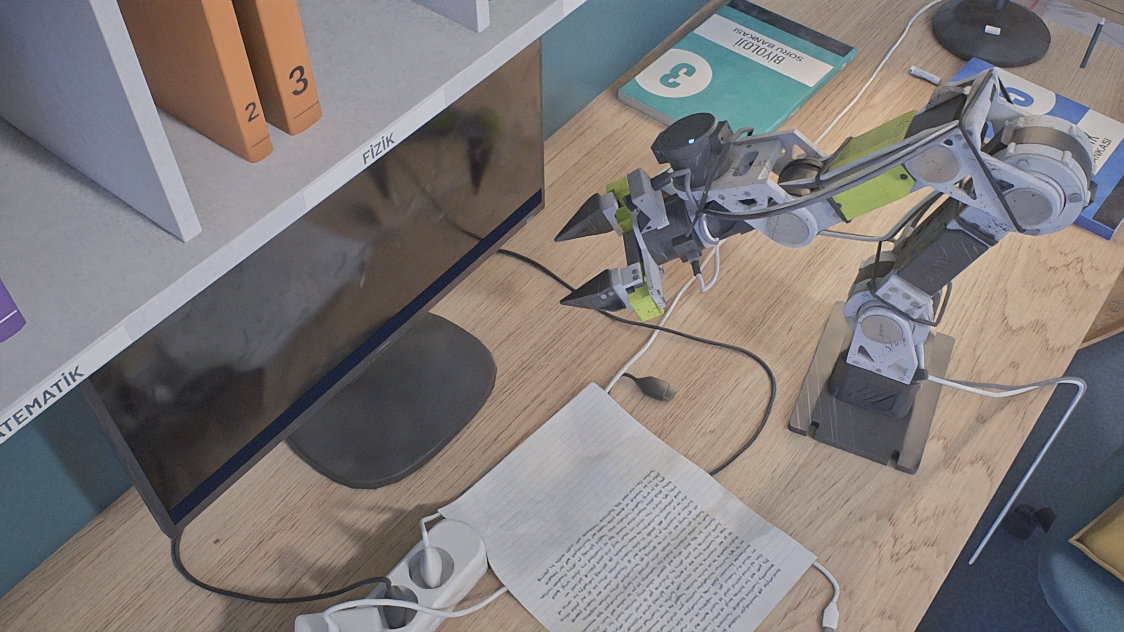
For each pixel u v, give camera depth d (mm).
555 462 1020
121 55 485
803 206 823
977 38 1430
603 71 1363
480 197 1018
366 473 1000
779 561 953
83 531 971
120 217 589
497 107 965
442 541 923
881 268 966
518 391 1076
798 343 1119
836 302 1143
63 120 574
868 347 989
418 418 1037
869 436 1033
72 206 594
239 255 588
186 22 558
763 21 1465
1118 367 2041
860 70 1422
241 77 576
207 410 837
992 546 1793
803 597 935
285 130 634
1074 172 782
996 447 1038
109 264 566
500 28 706
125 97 500
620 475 1008
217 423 855
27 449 870
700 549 961
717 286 1171
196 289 574
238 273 787
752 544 963
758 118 1332
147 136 520
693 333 1127
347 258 889
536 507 990
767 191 906
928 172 818
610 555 954
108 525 975
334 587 938
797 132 944
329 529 974
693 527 977
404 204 919
